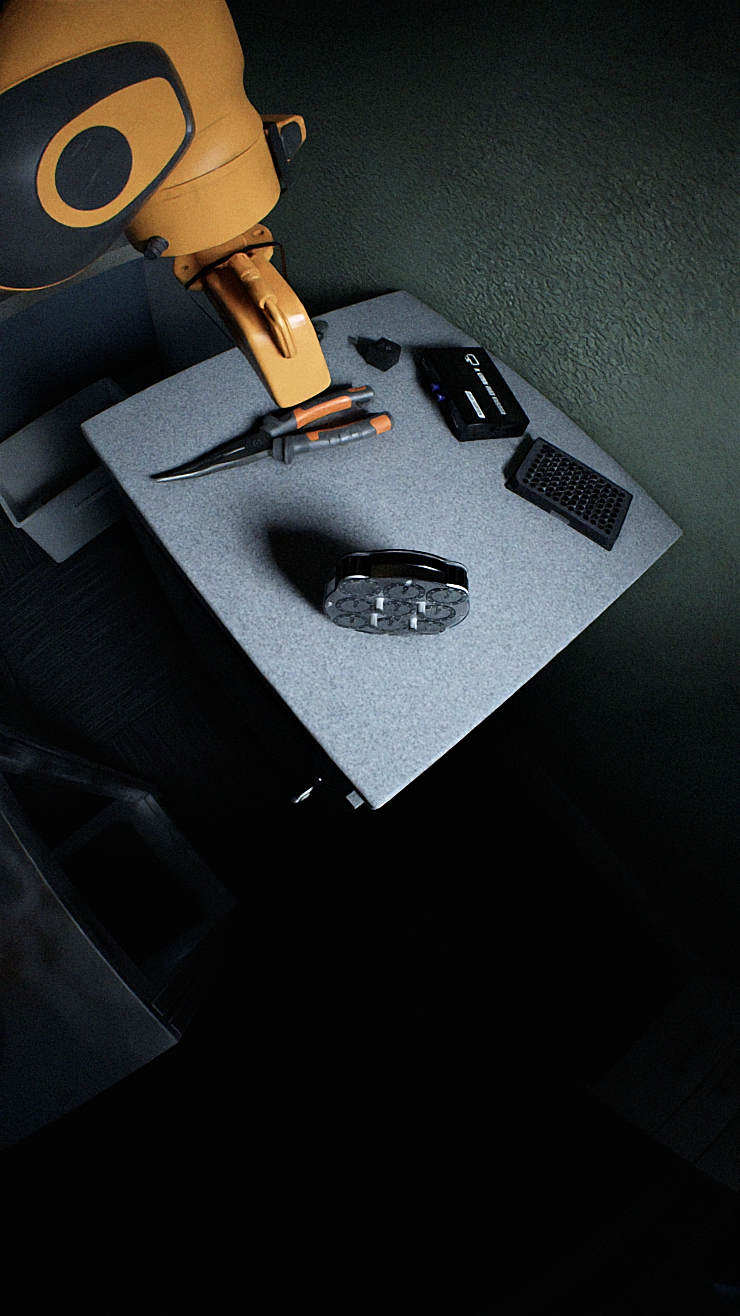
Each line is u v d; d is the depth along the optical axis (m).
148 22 0.068
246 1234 0.530
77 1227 0.297
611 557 0.510
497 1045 1.124
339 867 1.225
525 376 0.582
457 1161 0.990
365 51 0.325
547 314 0.493
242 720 1.302
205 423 0.488
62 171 0.091
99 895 0.895
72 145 0.086
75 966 0.350
